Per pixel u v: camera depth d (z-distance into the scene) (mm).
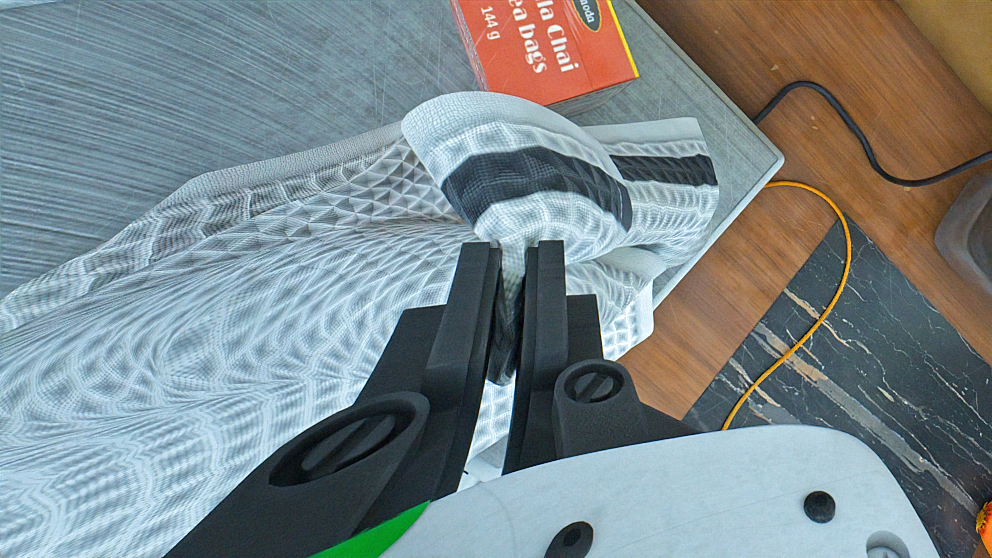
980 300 681
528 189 146
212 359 196
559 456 94
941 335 647
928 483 611
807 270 583
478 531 67
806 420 559
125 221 318
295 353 184
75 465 289
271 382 199
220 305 202
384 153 349
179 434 300
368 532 67
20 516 294
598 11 297
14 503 290
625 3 434
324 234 231
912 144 669
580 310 130
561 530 66
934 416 627
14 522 294
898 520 78
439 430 98
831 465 83
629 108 424
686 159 270
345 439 92
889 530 76
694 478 75
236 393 220
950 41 678
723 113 457
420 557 65
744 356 540
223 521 85
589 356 118
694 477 76
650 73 435
